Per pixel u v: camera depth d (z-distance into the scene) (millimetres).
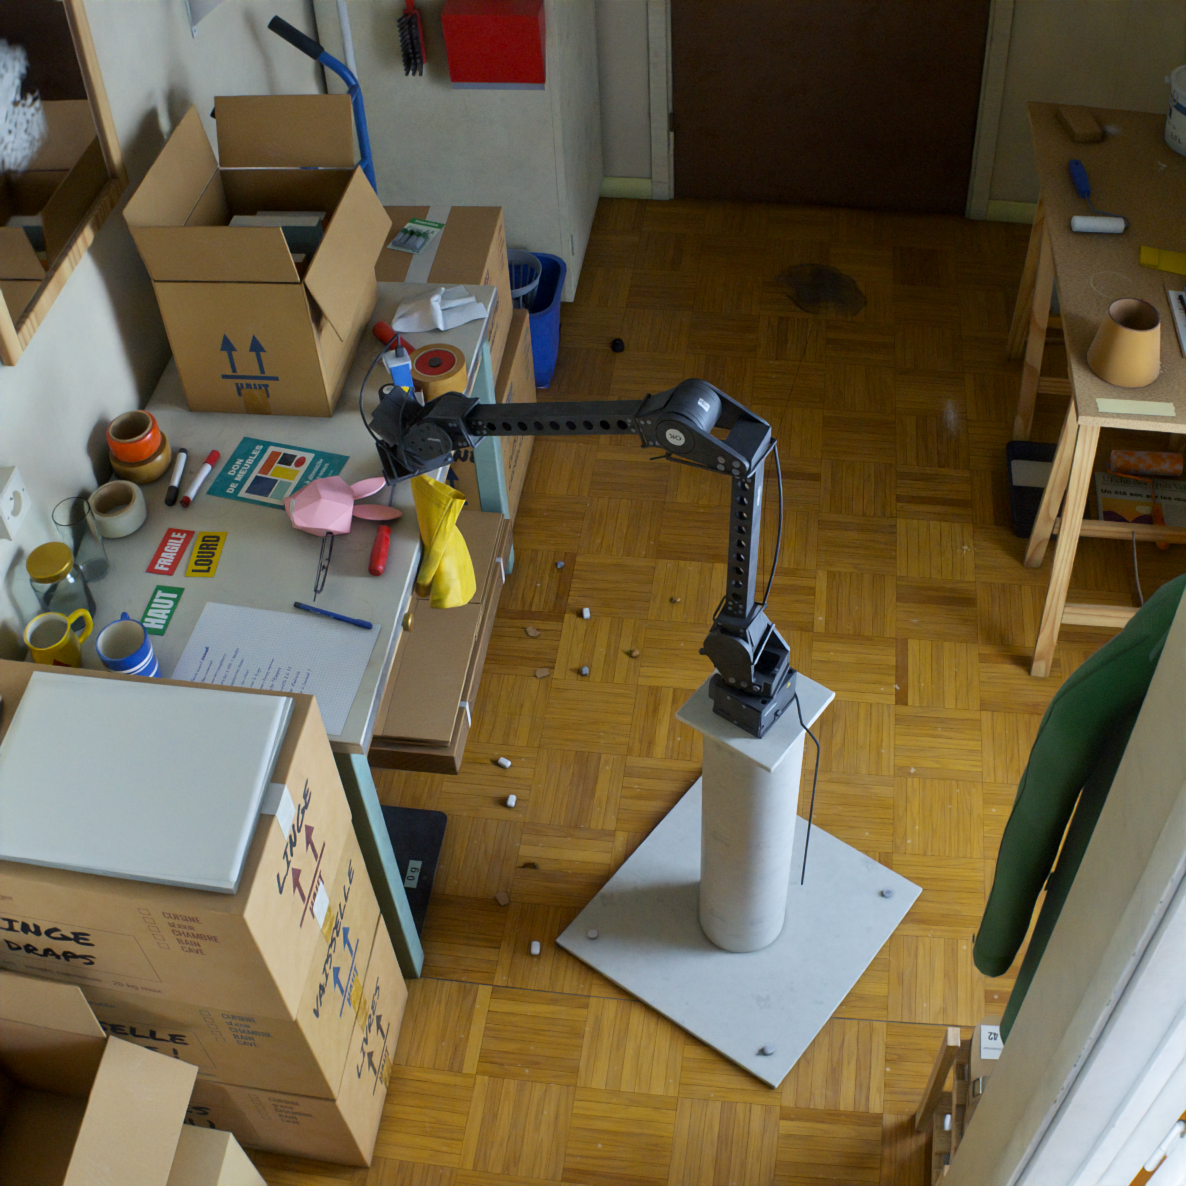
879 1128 2467
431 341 2737
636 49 3999
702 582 3334
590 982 2689
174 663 2245
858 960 2679
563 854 2877
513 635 3253
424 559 2422
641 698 3124
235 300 2433
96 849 1837
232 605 2319
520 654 3217
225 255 2344
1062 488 3063
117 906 1830
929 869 2815
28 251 2169
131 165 2523
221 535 2423
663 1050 2590
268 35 3112
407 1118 2517
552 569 3379
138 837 1848
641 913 2768
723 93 4067
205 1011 2047
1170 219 2953
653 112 4131
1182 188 3032
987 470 3537
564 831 2912
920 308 3965
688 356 3859
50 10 2130
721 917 2627
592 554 3404
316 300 2413
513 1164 2454
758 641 2158
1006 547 3367
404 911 2558
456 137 3582
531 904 2805
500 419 2051
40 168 2173
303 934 2028
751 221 4263
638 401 1950
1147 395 2582
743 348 3874
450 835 2915
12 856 1834
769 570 3350
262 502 2471
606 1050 2595
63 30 2181
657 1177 2429
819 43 3906
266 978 1913
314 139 2600
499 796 2973
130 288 2578
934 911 2752
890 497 3488
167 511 2469
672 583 3335
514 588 3345
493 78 3382
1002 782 2940
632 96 4113
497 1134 2493
